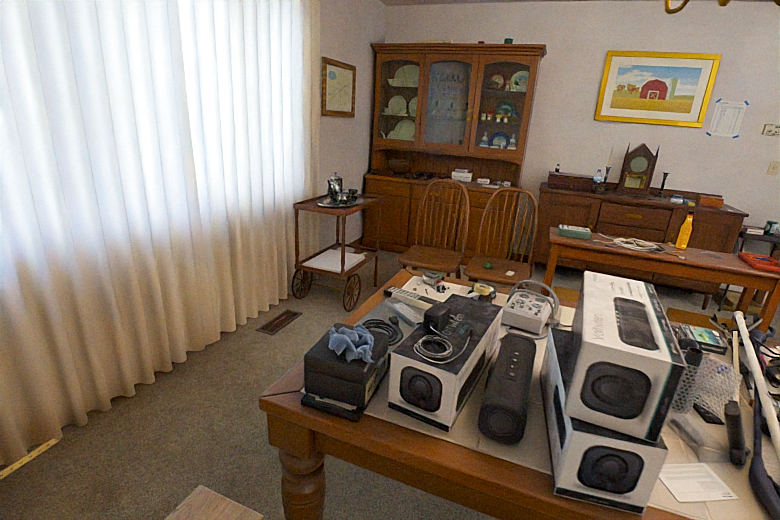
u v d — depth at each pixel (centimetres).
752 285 203.0
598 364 60.3
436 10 379.7
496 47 337.7
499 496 68.9
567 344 87.1
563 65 354.5
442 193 383.1
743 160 325.4
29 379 145.4
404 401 81.8
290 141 268.6
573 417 64.4
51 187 141.2
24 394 147.6
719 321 236.2
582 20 339.1
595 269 350.1
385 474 82.2
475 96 357.4
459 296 107.9
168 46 172.8
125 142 166.3
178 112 187.6
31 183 139.8
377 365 84.9
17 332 138.8
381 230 419.5
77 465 150.0
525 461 73.0
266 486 148.6
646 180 341.0
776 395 93.8
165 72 175.2
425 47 358.7
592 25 337.5
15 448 143.0
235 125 226.0
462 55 351.3
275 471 155.4
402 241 414.0
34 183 140.5
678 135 337.7
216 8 197.7
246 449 164.7
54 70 138.0
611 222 334.3
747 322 312.4
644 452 59.8
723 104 319.5
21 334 139.7
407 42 398.3
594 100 353.6
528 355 91.6
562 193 341.6
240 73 215.8
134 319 183.4
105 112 152.9
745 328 118.1
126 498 139.1
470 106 361.5
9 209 134.6
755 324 122.8
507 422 75.0
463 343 84.9
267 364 222.0
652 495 67.1
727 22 303.3
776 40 295.3
